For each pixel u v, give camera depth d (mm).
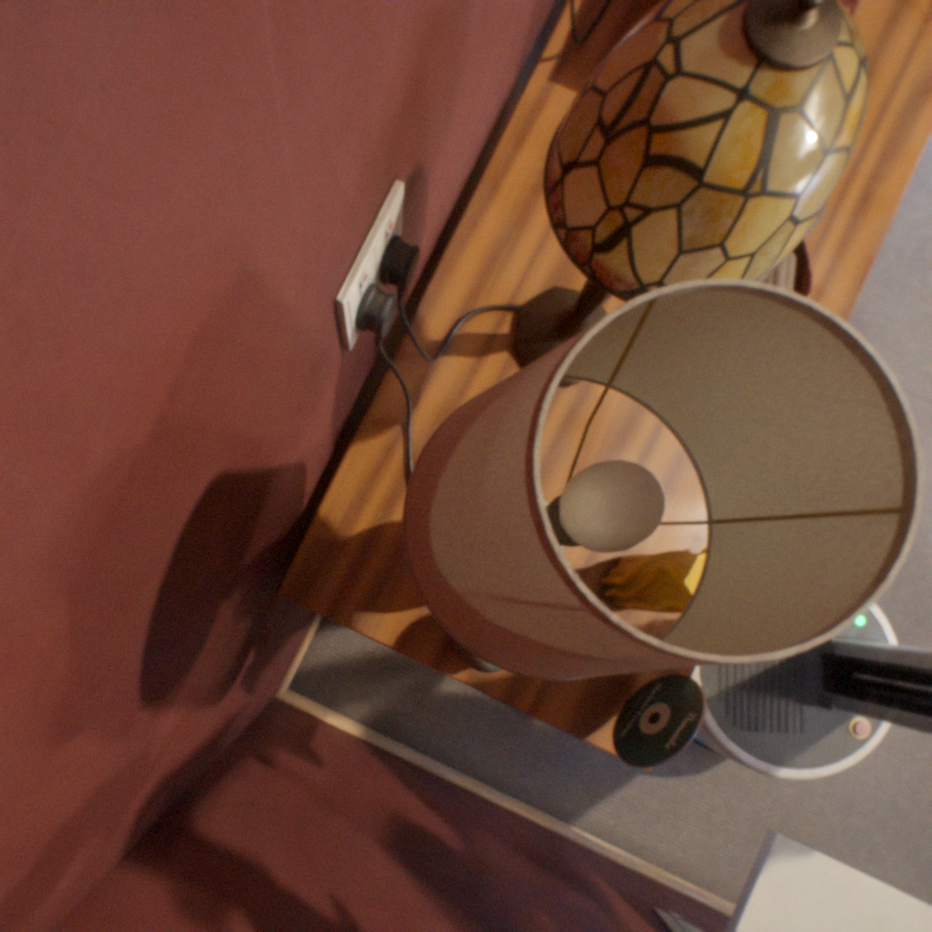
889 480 182
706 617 290
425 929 617
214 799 679
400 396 558
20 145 114
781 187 270
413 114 335
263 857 608
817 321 177
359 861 695
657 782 1280
